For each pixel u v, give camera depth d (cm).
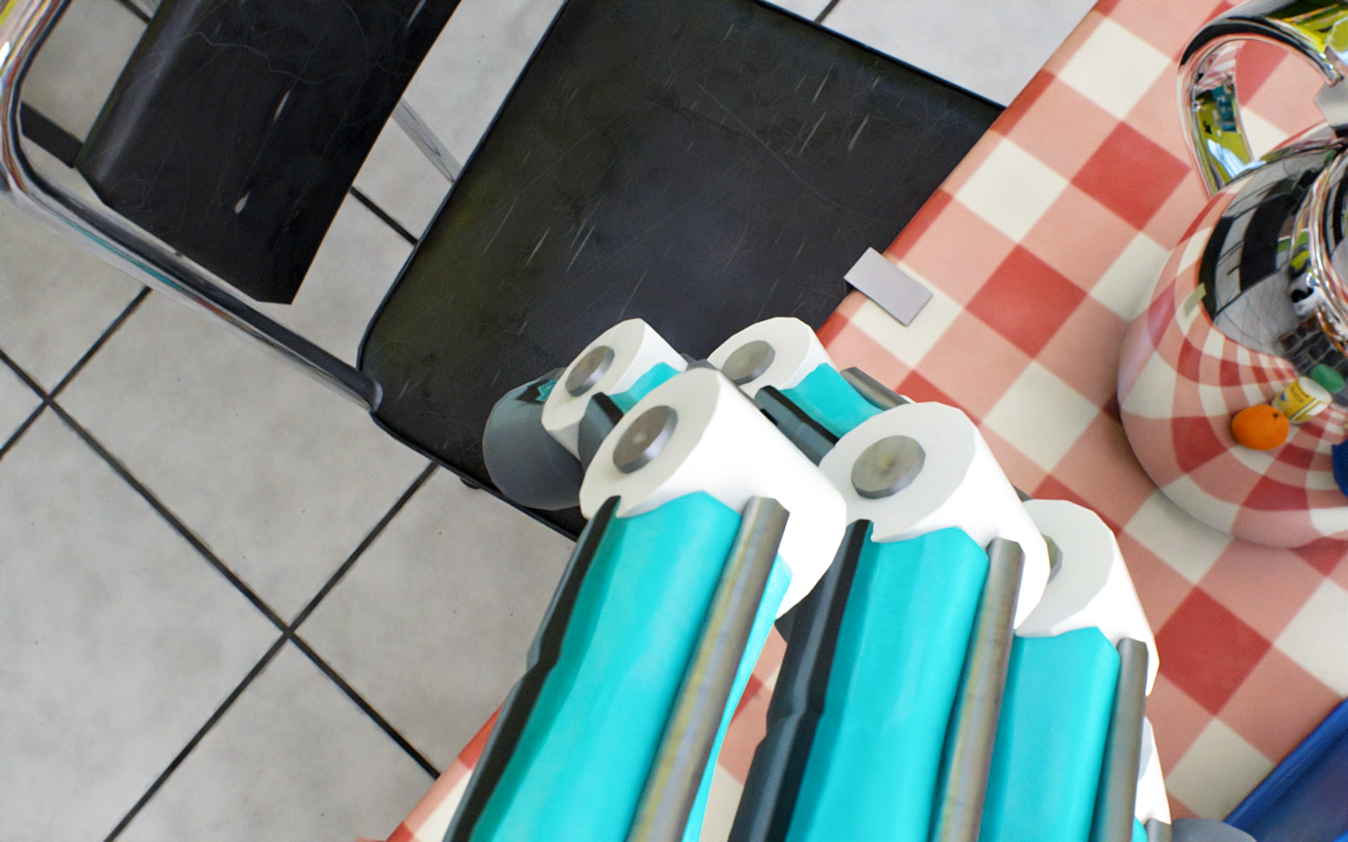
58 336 145.6
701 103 90.3
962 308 54.8
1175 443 45.1
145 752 134.2
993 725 6.0
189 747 133.7
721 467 5.6
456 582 133.2
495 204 91.2
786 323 8.5
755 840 5.5
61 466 142.3
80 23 153.7
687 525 5.5
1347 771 44.9
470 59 145.3
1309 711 49.6
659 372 6.9
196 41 60.0
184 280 68.7
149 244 66.0
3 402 144.9
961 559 6.4
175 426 141.3
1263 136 54.4
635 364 6.9
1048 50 135.7
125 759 134.4
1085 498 52.5
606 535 5.6
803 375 8.1
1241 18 38.5
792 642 6.4
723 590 5.3
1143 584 51.5
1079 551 7.6
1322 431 37.1
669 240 88.6
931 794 5.8
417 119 123.9
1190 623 50.9
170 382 142.5
